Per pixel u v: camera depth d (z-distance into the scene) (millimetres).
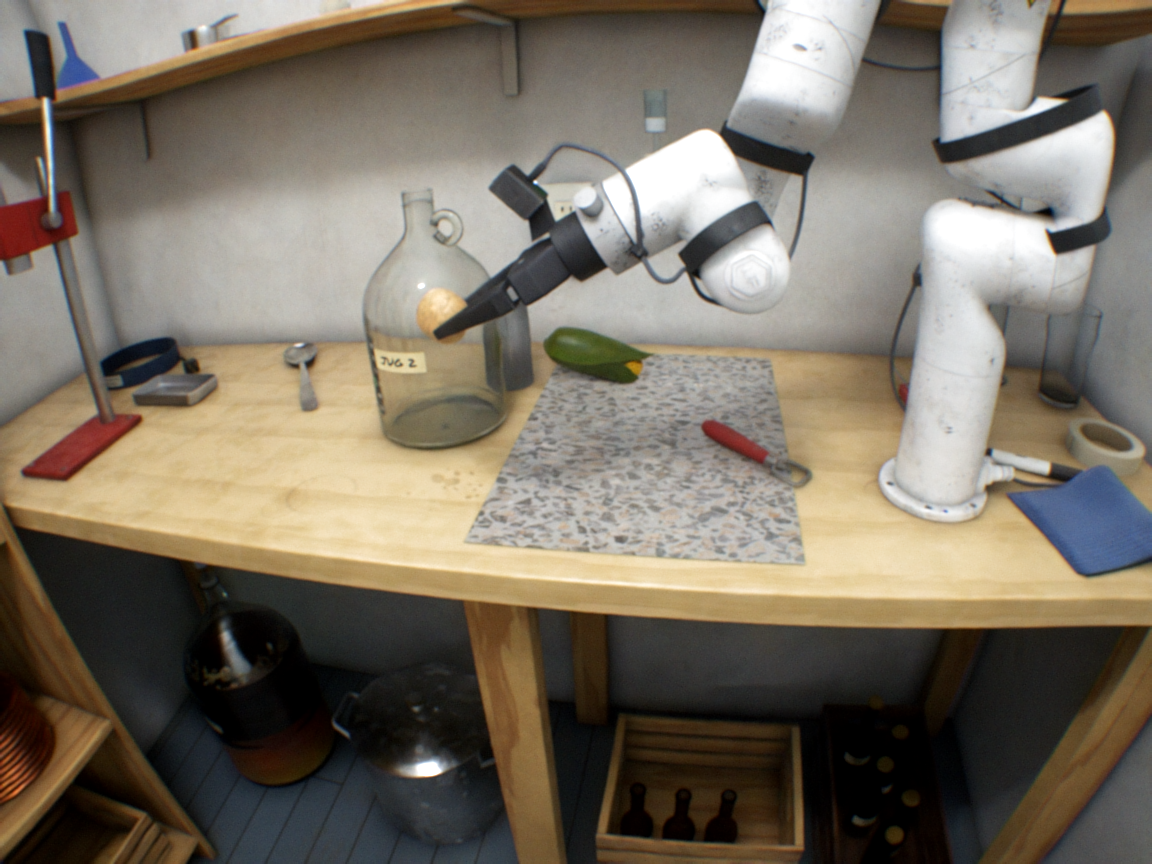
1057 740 898
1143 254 740
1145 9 540
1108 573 540
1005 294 535
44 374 1100
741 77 879
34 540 1088
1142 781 687
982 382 580
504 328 920
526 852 972
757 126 524
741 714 1489
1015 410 851
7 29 933
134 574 1389
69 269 813
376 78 964
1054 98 479
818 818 1168
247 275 1175
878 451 772
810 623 583
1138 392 765
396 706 1209
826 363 1009
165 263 1191
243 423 924
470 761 1143
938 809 1038
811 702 1436
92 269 1200
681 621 1380
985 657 1259
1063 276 491
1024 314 951
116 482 792
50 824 1024
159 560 1480
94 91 783
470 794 1176
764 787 1303
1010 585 547
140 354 1228
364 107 991
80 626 1204
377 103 985
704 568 609
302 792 1327
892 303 997
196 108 1024
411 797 1135
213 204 1114
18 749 778
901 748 1310
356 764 1404
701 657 1420
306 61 961
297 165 1056
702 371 993
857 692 1400
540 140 979
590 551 638
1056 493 656
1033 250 500
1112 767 745
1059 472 683
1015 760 1031
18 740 778
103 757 1019
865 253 969
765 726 1266
